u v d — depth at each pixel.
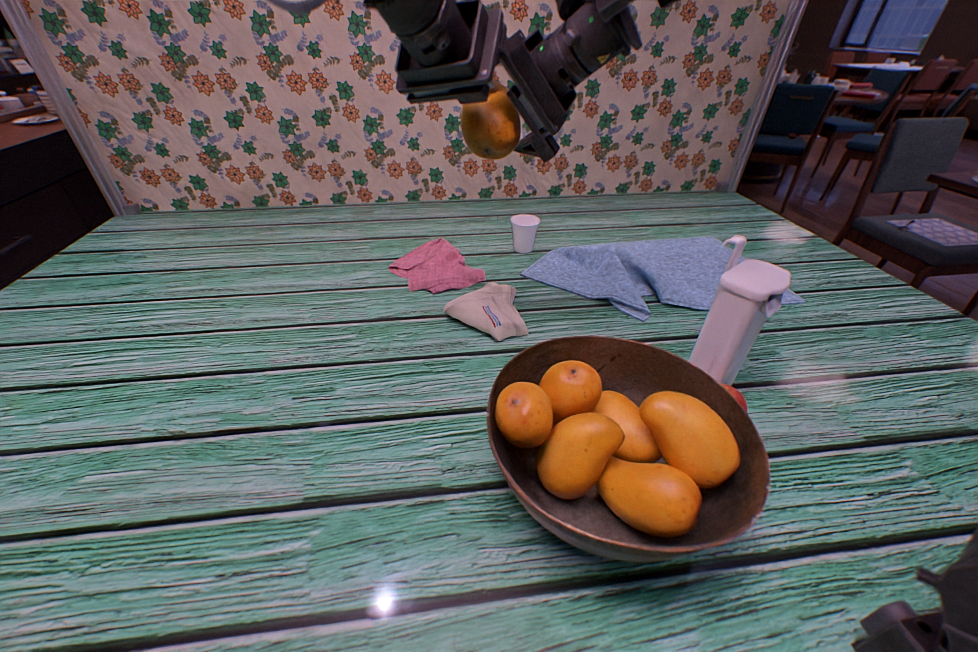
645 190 1.353
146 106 1.048
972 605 0.277
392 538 0.447
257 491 0.490
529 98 0.447
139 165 1.126
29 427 0.565
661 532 0.399
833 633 0.379
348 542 0.443
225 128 1.099
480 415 0.587
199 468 0.515
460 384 0.636
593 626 0.383
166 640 0.372
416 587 0.408
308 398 0.611
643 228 1.120
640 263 0.860
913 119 1.787
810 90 2.752
